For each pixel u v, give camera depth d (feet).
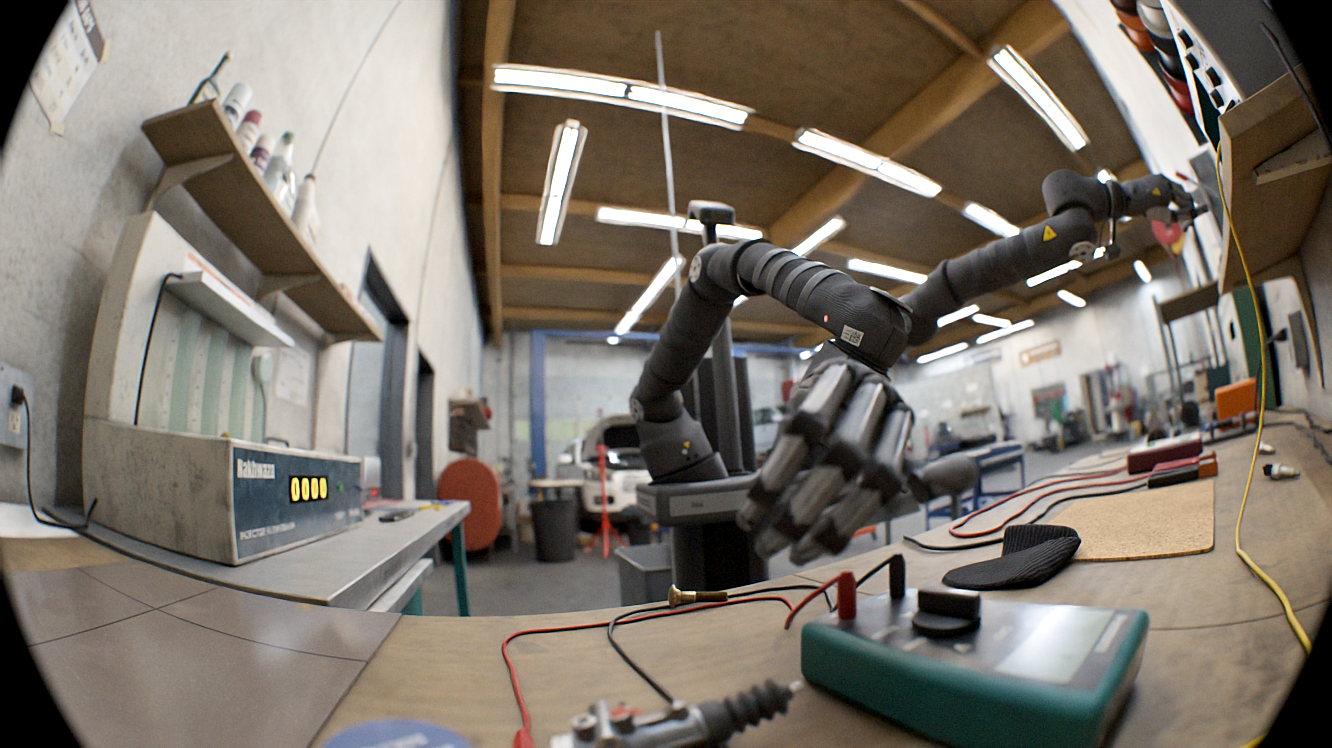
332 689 0.485
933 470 0.518
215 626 0.502
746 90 14.159
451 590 10.023
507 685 0.679
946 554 1.307
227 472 1.058
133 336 0.967
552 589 10.864
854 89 13.717
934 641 0.488
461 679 0.675
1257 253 0.504
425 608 8.249
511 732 0.510
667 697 0.643
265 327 2.061
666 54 12.384
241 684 0.356
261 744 0.242
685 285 2.366
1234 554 0.274
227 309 1.667
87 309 0.773
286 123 2.966
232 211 2.065
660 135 16.589
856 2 9.755
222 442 1.071
